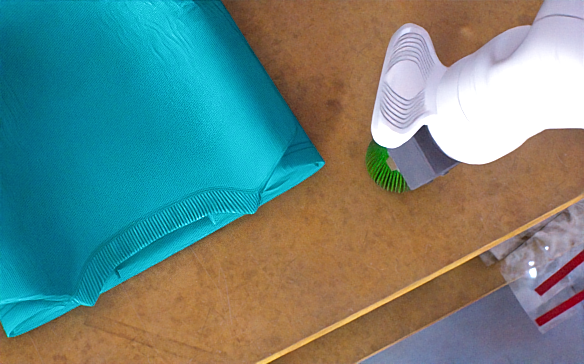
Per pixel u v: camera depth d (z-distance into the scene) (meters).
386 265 0.898
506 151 0.735
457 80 0.717
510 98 0.644
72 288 0.879
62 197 0.909
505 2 0.985
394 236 0.907
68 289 0.877
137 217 0.908
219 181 0.913
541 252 1.451
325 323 0.882
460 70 0.719
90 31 0.962
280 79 0.962
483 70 0.676
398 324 1.510
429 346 1.698
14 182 0.900
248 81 0.918
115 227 0.904
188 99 0.932
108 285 0.892
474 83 0.689
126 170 0.917
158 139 0.926
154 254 0.901
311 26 0.981
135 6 0.951
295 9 0.988
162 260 0.905
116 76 0.946
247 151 0.907
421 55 0.747
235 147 0.912
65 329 0.885
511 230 0.906
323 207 0.918
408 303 1.520
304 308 0.887
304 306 0.888
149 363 0.874
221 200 0.908
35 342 0.882
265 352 0.875
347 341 1.503
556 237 1.548
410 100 0.738
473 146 0.730
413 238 0.906
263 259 0.903
